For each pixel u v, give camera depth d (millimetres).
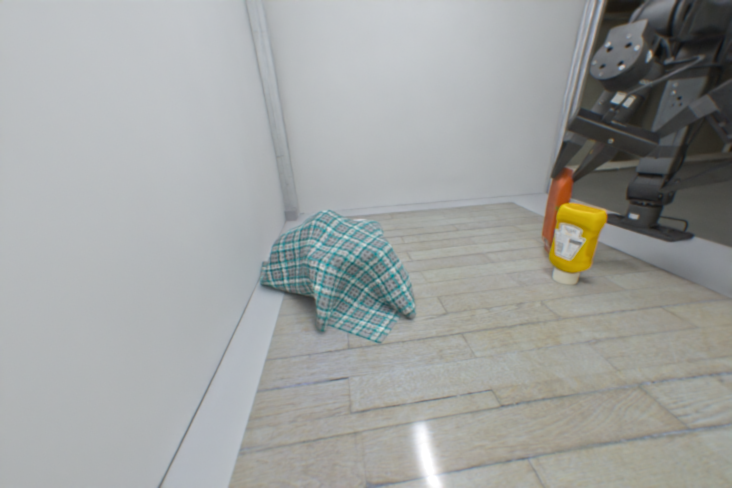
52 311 194
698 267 587
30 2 204
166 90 349
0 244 171
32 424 178
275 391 359
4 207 174
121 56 283
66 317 202
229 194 506
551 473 268
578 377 359
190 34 429
